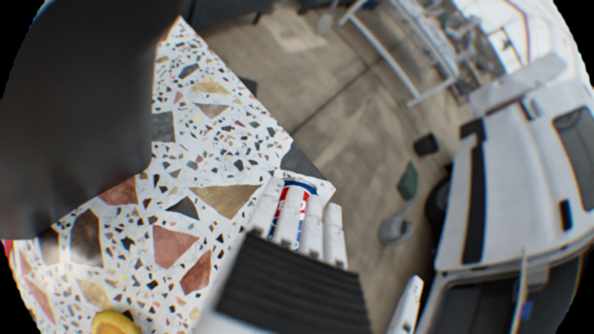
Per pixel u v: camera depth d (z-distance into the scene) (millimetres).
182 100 284
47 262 120
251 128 330
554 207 573
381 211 1585
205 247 248
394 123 2068
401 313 120
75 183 123
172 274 216
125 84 81
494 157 1279
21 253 82
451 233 1197
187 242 238
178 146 265
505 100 1861
